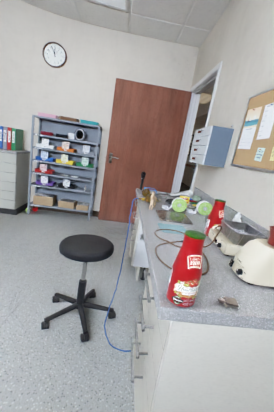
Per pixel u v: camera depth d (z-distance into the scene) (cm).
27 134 346.0
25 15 311.0
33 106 336.8
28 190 338.1
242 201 150.7
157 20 279.1
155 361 76.3
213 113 230.1
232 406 73.1
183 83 340.0
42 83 330.0
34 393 114.5
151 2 251.4
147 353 88.9
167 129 340.0
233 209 159.5
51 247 256.4
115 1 260.0
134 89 324.2
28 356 130.2
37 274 204.4
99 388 119.4
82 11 290.7
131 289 203.5
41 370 124.0
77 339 145.1
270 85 140.1
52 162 331.1
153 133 340.4
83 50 322.5
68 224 330.9
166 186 361.6
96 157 331.3
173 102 331.2
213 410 73.1
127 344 147.2
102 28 317.4
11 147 316.9
